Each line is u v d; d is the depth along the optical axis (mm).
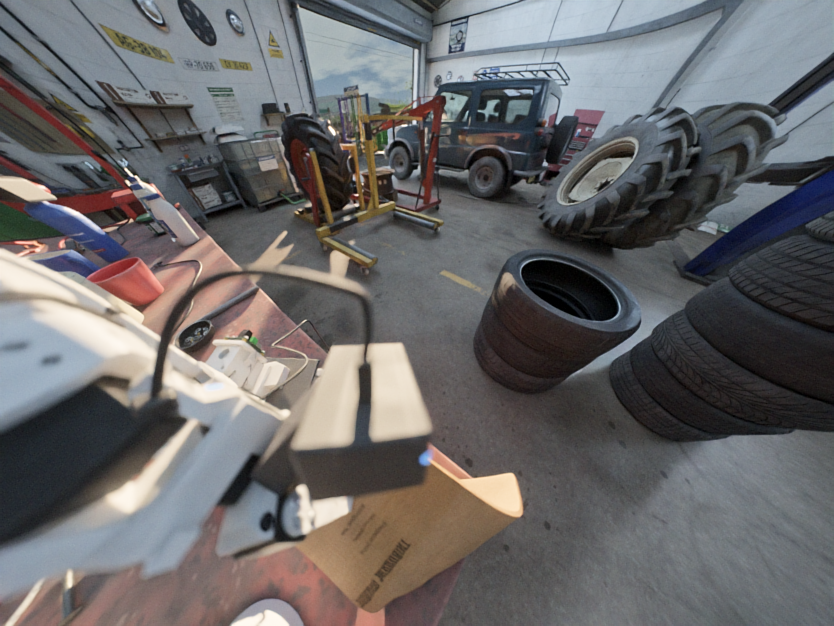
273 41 2717
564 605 553
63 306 53
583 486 790
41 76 1755
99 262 554
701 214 1498
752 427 638
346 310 1563
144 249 609
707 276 1964
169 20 2018
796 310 491
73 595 136
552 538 677
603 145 1976
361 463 56
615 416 996
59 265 403
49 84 1781
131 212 766
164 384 57
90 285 279
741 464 807
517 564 631
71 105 1864
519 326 803
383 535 142
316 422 59
